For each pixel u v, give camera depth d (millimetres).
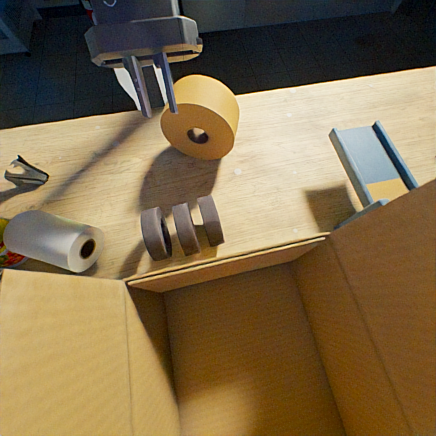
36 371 101
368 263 175
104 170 414
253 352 304
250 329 315
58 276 127
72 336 126
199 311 322
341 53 1901
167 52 237
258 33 1990
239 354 303
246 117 467
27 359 98
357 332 204
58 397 109
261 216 384
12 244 297
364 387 212
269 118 467
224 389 288
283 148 438
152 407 204
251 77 1776
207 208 300
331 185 408
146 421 185
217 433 272
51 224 303
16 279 102
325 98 491
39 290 112
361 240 178
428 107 484
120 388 158
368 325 186
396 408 173
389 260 156
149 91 721
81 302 140
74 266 304
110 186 402
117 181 406
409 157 434
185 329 313
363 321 192
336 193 402
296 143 443
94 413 129
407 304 149
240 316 321
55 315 118
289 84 1752
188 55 255
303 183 409
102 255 355
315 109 478
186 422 275
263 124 461
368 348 192
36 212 320
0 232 302
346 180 413
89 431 122
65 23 2009
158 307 289
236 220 380
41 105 1638
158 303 292
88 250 335
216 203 392
